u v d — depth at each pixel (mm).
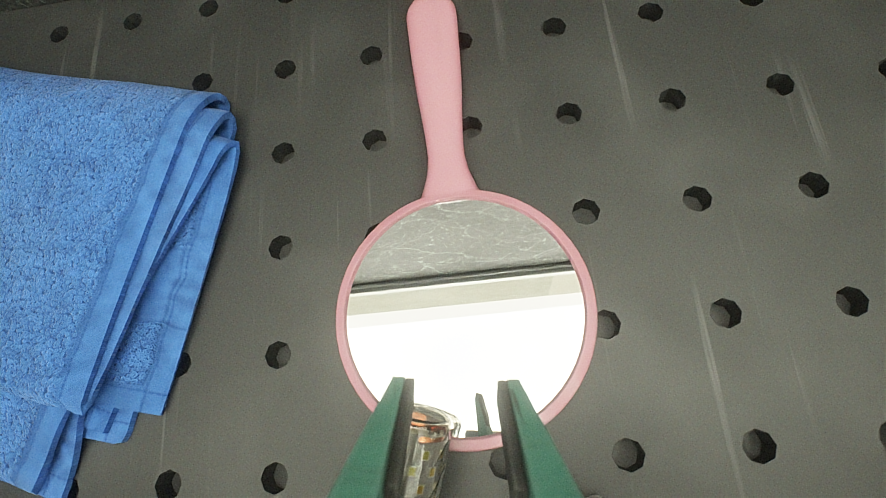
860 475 190
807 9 250
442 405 208
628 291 222
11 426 223
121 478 228
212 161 249
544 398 203
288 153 280
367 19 286
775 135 234
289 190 260
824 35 245
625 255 227
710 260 221
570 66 259
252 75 285
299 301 241
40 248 236
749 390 204
